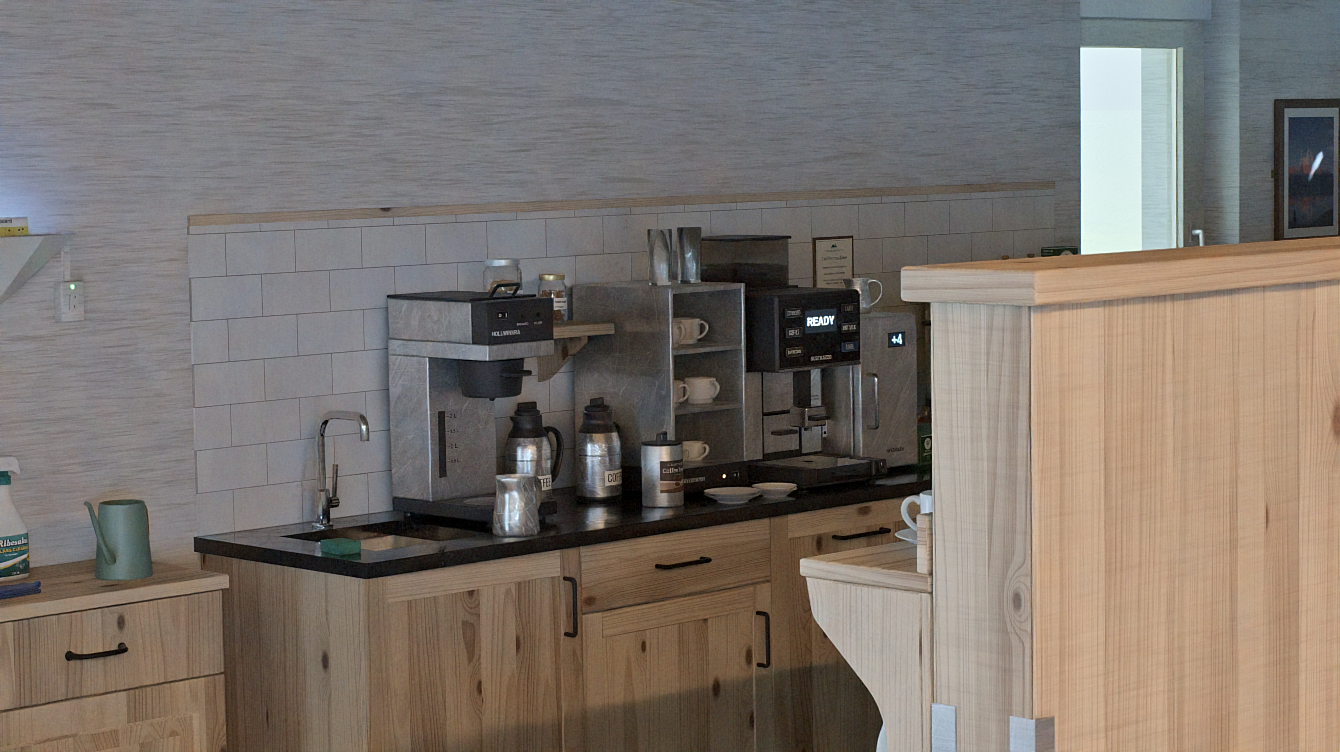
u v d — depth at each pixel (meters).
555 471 7.147
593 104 7.468
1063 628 3.270
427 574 6.350
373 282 6.977
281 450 6.809
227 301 6.678
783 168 7.983
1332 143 9.866
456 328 6.746
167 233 6.564
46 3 6.311
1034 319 3.204
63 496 6.406
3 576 6.135
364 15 6.928
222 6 6.638
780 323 7.275
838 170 8.142
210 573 6.221
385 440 7.029
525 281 7.322
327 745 6.361
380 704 6.275
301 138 6.816
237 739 6.606
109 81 6.434
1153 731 3.402
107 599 5.991
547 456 7.074
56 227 6.358
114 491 6.500
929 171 8.418
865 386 7.560
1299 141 9.725
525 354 6.754
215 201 6.652
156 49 6.517
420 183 7.077
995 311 3.238
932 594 3.347
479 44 7.187
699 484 7.219
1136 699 3.375
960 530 3.299
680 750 6.945
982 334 3.254
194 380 6.625
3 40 6.240
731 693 7.059
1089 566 3.298
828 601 3.457
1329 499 3.641
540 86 7.337
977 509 3.278
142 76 6.495
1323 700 3.656
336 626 6.305
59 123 6.349
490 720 6.511
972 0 8.515
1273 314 3.533
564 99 7.397
